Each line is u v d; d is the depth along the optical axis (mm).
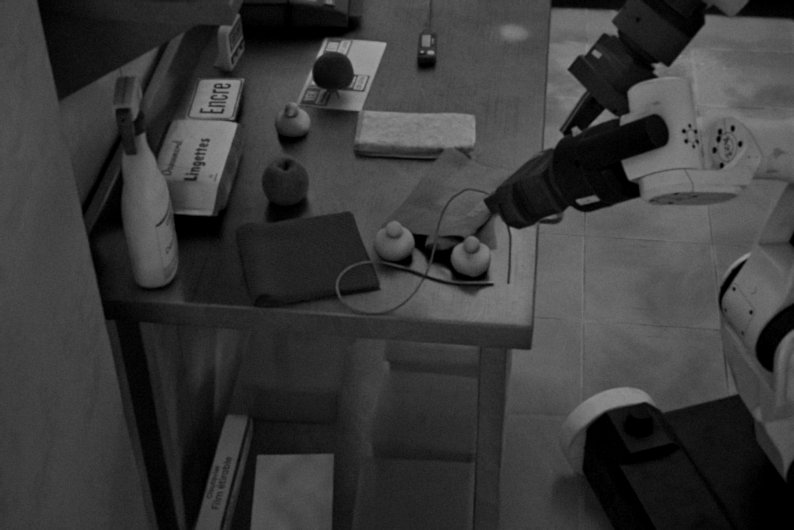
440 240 1667
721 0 1502
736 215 3157
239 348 2628
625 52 1523
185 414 2233
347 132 1894
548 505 2478
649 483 2270
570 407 2673
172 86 1913
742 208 3178
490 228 1716
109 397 1559
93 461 1515
